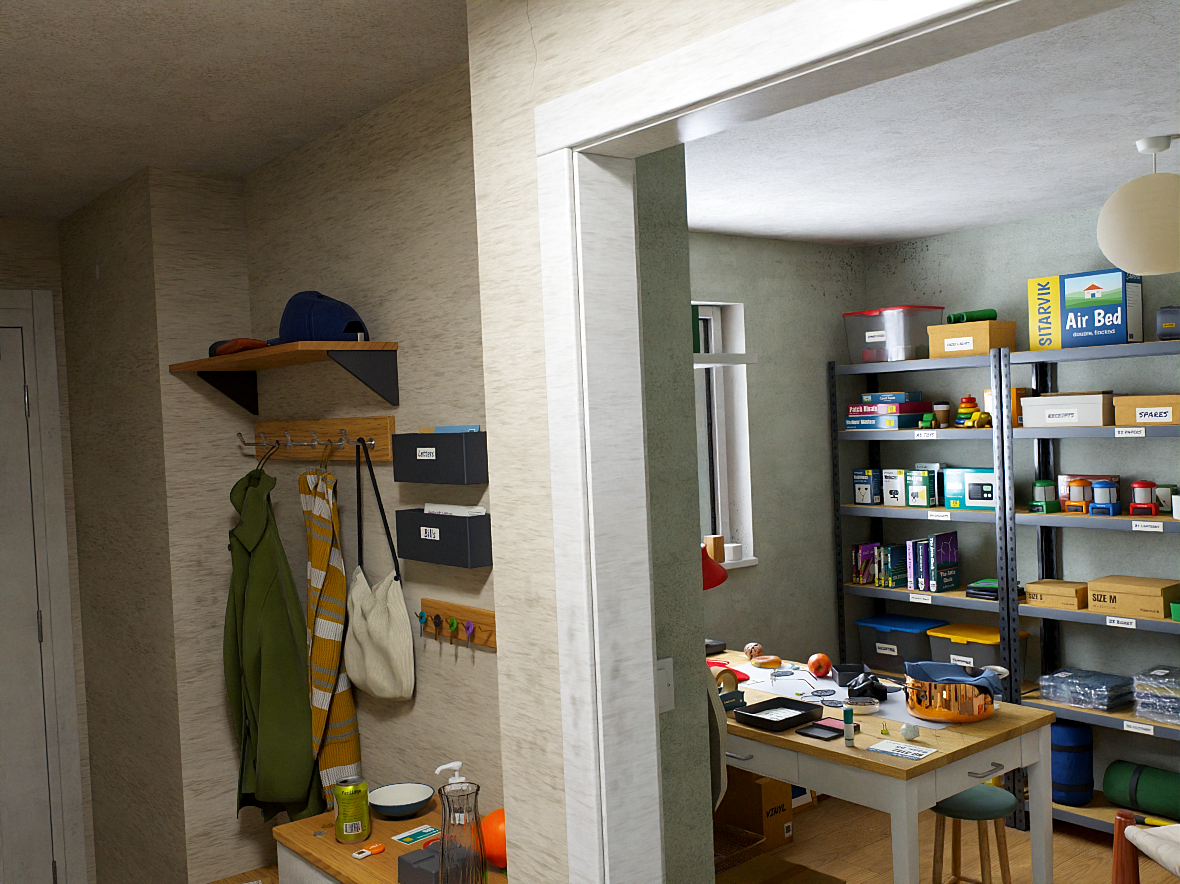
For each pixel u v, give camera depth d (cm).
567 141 150.6
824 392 484.5
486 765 223.6
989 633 446.6
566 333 153.0
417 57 211.5
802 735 303.2
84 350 342.1
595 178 153.5
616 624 155.5
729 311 459.3
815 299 480.9
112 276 316.0
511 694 170.7
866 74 121.7
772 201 378.1
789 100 130.7
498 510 170.7
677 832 183.2
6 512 348.4
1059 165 339.1
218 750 298.2
